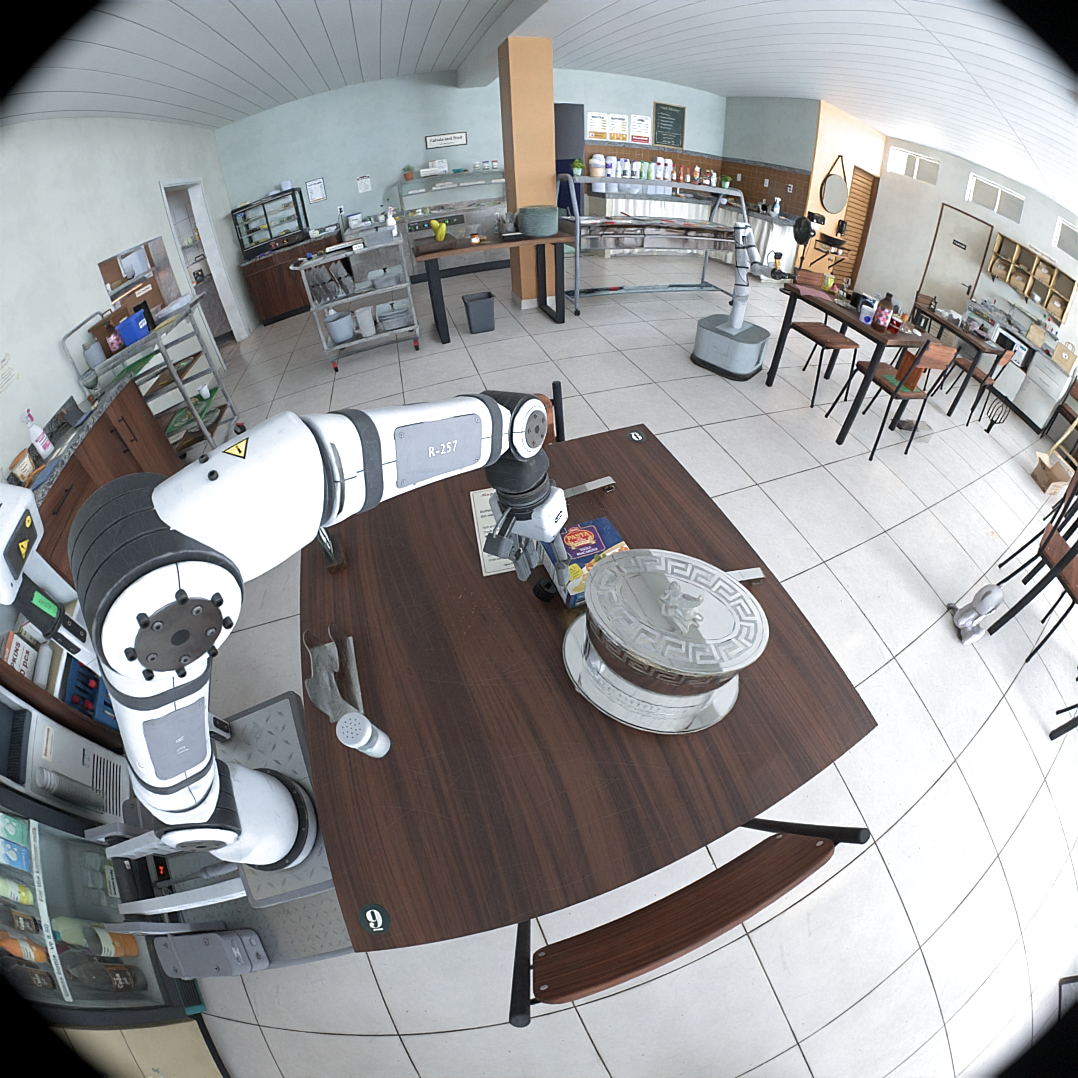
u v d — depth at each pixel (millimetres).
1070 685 957
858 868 811
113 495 145
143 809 612
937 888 664
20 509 184
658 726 490
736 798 446
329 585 681
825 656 566
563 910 856
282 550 224
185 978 326
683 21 1421
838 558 1603
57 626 254
